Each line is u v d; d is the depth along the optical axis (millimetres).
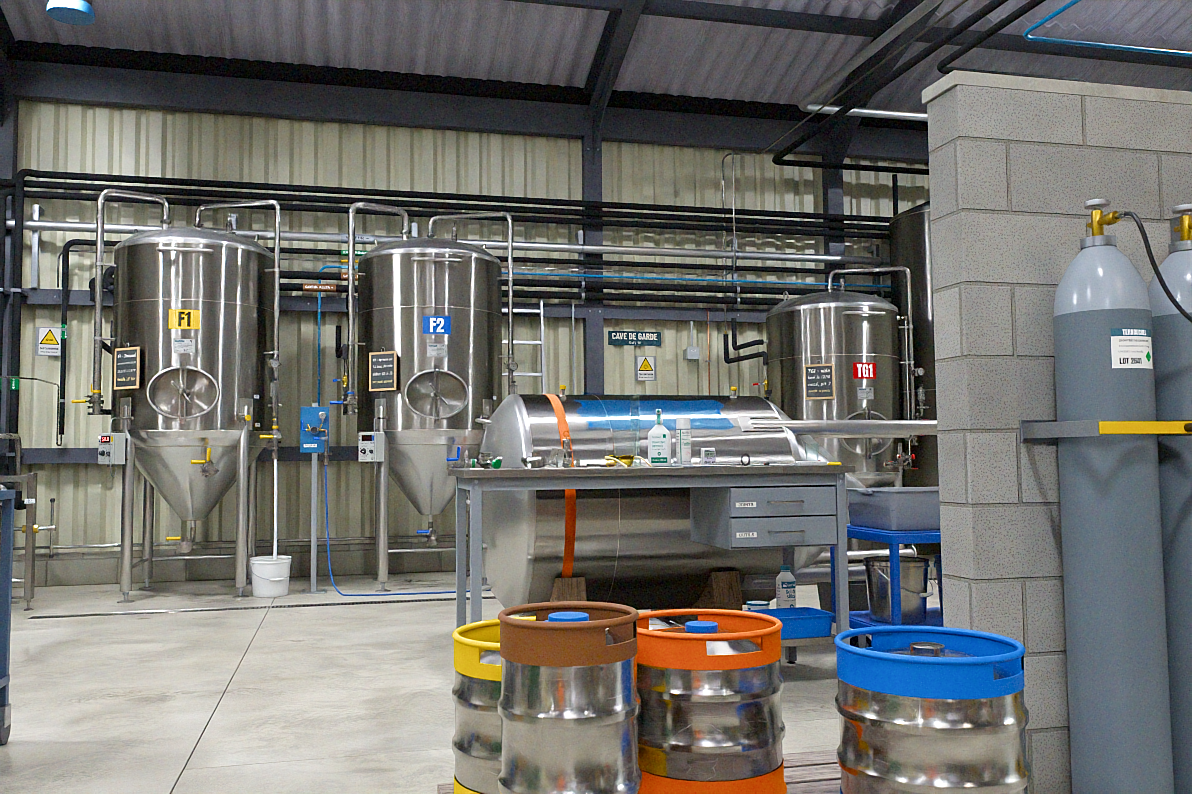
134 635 5418
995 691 1952
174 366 6721
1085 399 2520
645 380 8983
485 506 4767
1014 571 2669
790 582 4428
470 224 8695
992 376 2691
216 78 8155
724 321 8994
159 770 3037
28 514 6397
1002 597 2655
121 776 2983
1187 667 2549
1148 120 2867
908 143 9652
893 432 5085
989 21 8595
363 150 8525
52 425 7840
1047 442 2719
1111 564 2467
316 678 4295
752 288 9045
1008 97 2760
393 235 8568
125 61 8053
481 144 8796
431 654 4798
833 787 2384
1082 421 2479
